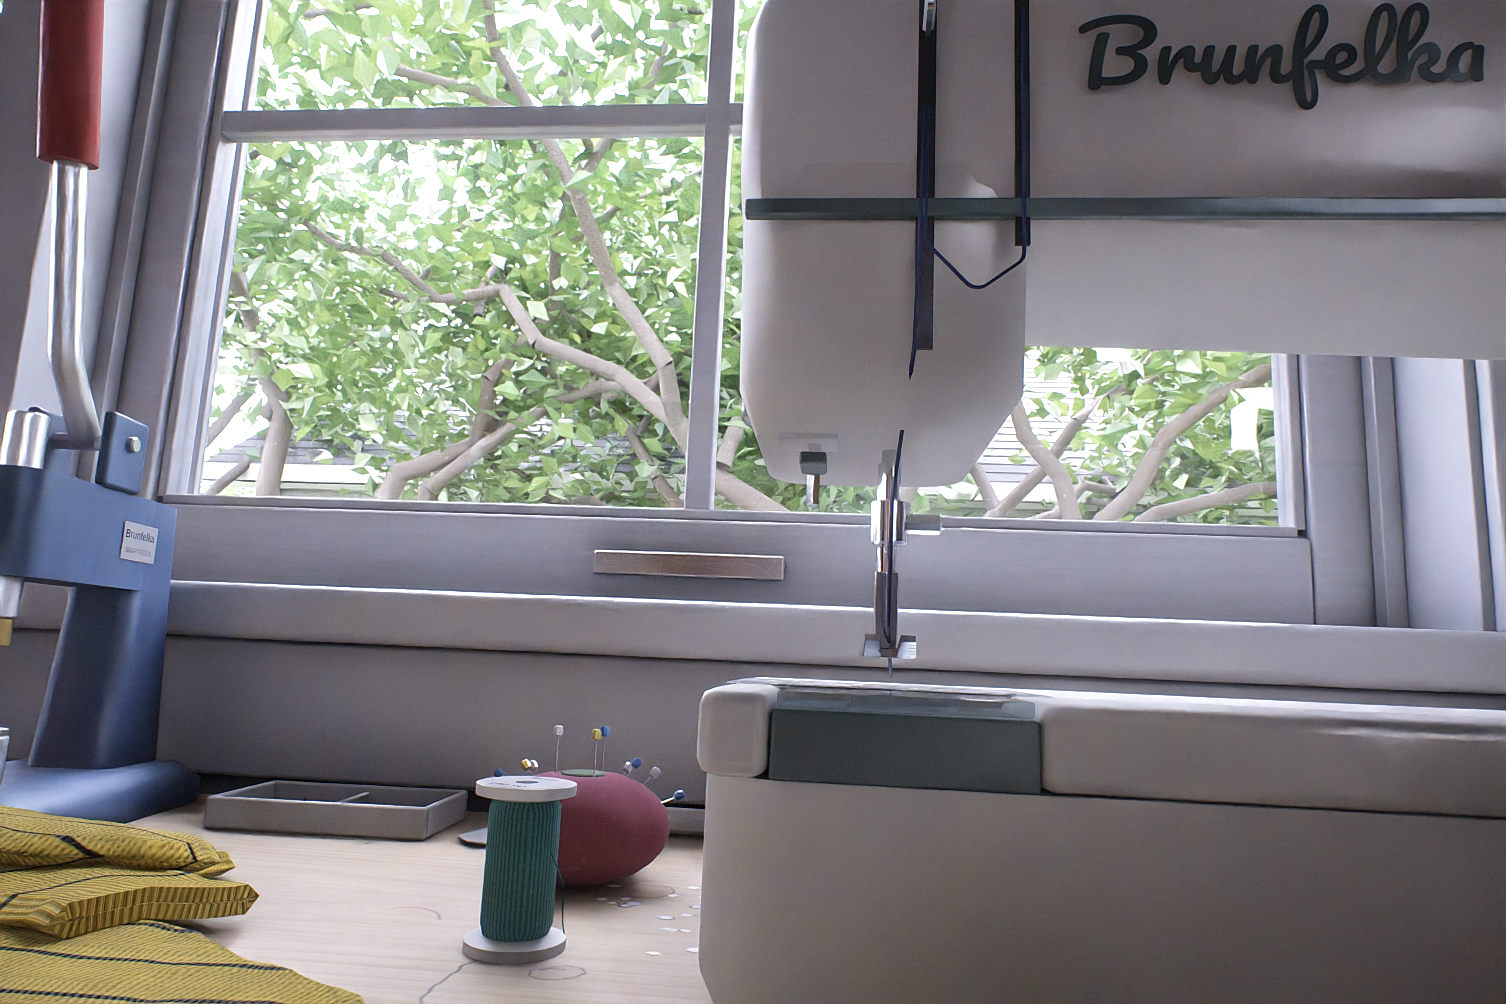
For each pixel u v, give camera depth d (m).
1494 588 0.491
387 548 0.636
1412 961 0.197
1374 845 0.201
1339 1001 0.197
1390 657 0.460
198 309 0.691
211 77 0.710
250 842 0.399
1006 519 0.607
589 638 0.498
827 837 0.212
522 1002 0.232
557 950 0.269
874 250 0.268
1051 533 0.597
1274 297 0.303
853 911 0.209
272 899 0.313
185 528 0.652
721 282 0.654
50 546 0.403
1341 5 0.263
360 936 0.278
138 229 0.685
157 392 0.671
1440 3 0.260
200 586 0.525
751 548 0.613
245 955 0.256
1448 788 0.202
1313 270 0.282
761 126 0.277
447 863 0.377
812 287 0.269
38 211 0.618
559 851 0.330
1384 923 0.198
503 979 0.247
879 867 0.210
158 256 0.688
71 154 0.417
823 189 0.272
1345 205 0.254
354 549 0.638
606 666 0.514
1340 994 0.197
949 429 0.273
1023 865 0.207
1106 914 0.204
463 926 0.293
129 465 0.453
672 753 0.503
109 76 0.669
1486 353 0.340
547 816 0.274
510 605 0.505
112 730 0.455
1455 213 0.251
